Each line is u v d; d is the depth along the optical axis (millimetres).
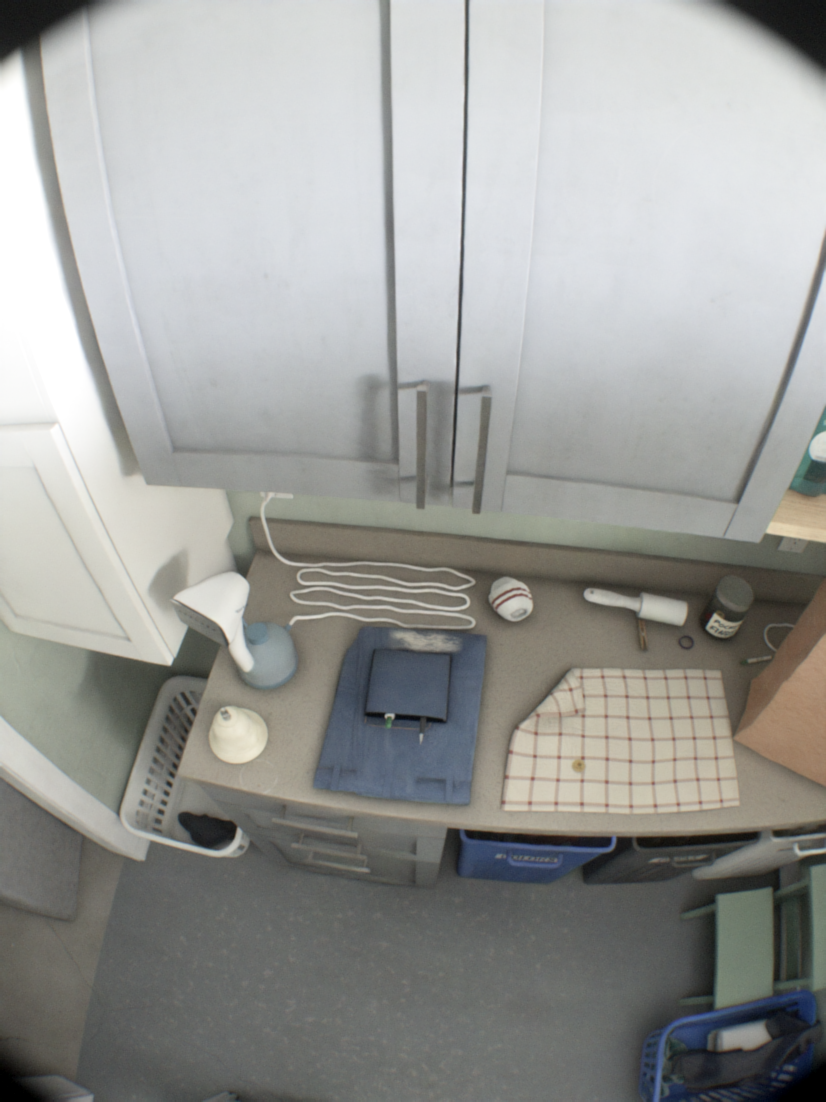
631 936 1449
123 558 819
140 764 1595
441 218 452
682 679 1054
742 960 1146
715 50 274
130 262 512
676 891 1533
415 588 1217
